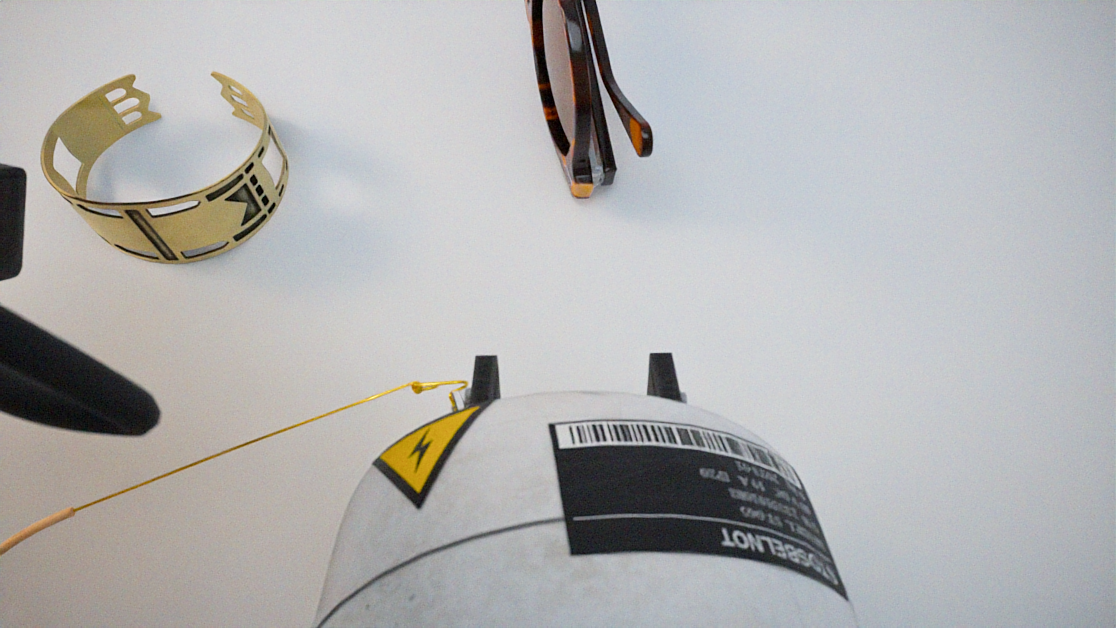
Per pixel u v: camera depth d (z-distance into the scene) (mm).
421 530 101
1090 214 231
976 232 229
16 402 79
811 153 238
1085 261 226
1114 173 235
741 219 231
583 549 93
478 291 224
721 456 110
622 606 86
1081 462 207
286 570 199
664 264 226
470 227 230
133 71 249
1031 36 252
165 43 252
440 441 114
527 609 87
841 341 218
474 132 241
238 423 212
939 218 230
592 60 231
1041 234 229
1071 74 247
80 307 223
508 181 235
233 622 195
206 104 245
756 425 211
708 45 251
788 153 238
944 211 231
